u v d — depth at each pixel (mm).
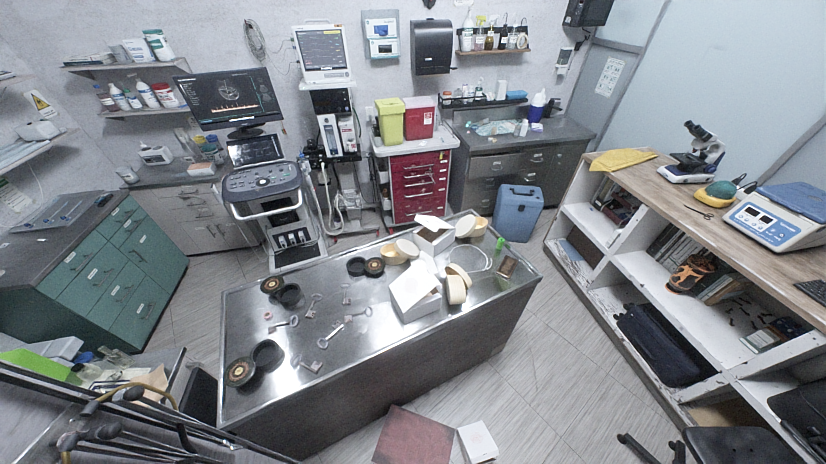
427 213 2805
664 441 1588
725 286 1478
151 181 2144
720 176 1694
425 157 2353
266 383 1021
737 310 1552
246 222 2546
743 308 1561
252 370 1004
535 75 2571
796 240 1174
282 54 2100
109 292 1768
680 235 1657
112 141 2285
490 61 2413
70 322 1607
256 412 950
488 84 2546
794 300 1068
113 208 1865
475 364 1888
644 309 1783
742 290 1494
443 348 1391
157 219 2338
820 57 1270
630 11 2085
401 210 2694
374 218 3128
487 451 1409
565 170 2784
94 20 1789
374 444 1597
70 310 1544
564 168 2763
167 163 2339
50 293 1457
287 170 1992
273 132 2478
